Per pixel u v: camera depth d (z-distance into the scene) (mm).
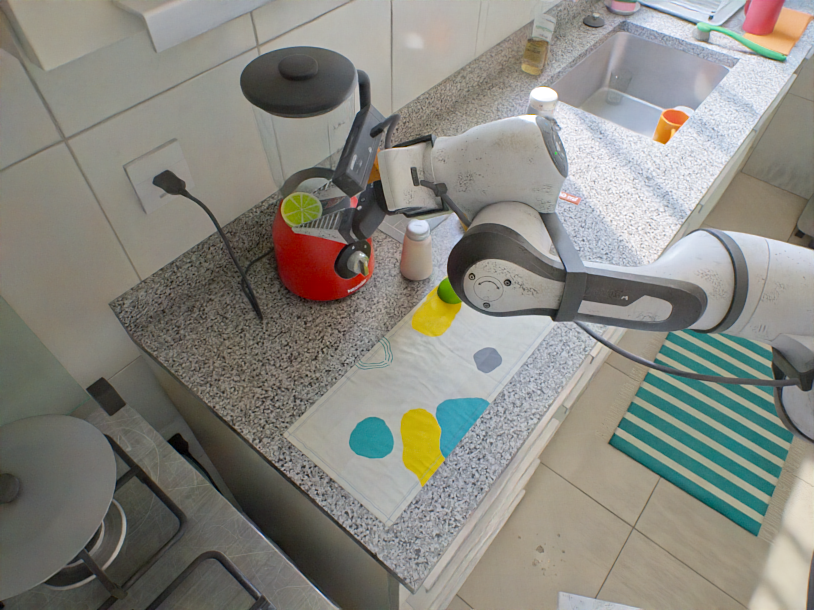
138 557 715
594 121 1296
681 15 1621
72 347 835
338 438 789
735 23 1624
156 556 701
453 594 1193
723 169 1225
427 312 934
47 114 643
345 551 830
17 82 602
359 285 942
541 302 571
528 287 560
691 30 1591
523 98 1351
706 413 1804
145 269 869
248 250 1007
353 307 939
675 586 1486
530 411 824
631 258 1024
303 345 888
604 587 1481
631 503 1622
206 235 934
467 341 898
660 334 2005
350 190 613
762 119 1377
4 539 576
